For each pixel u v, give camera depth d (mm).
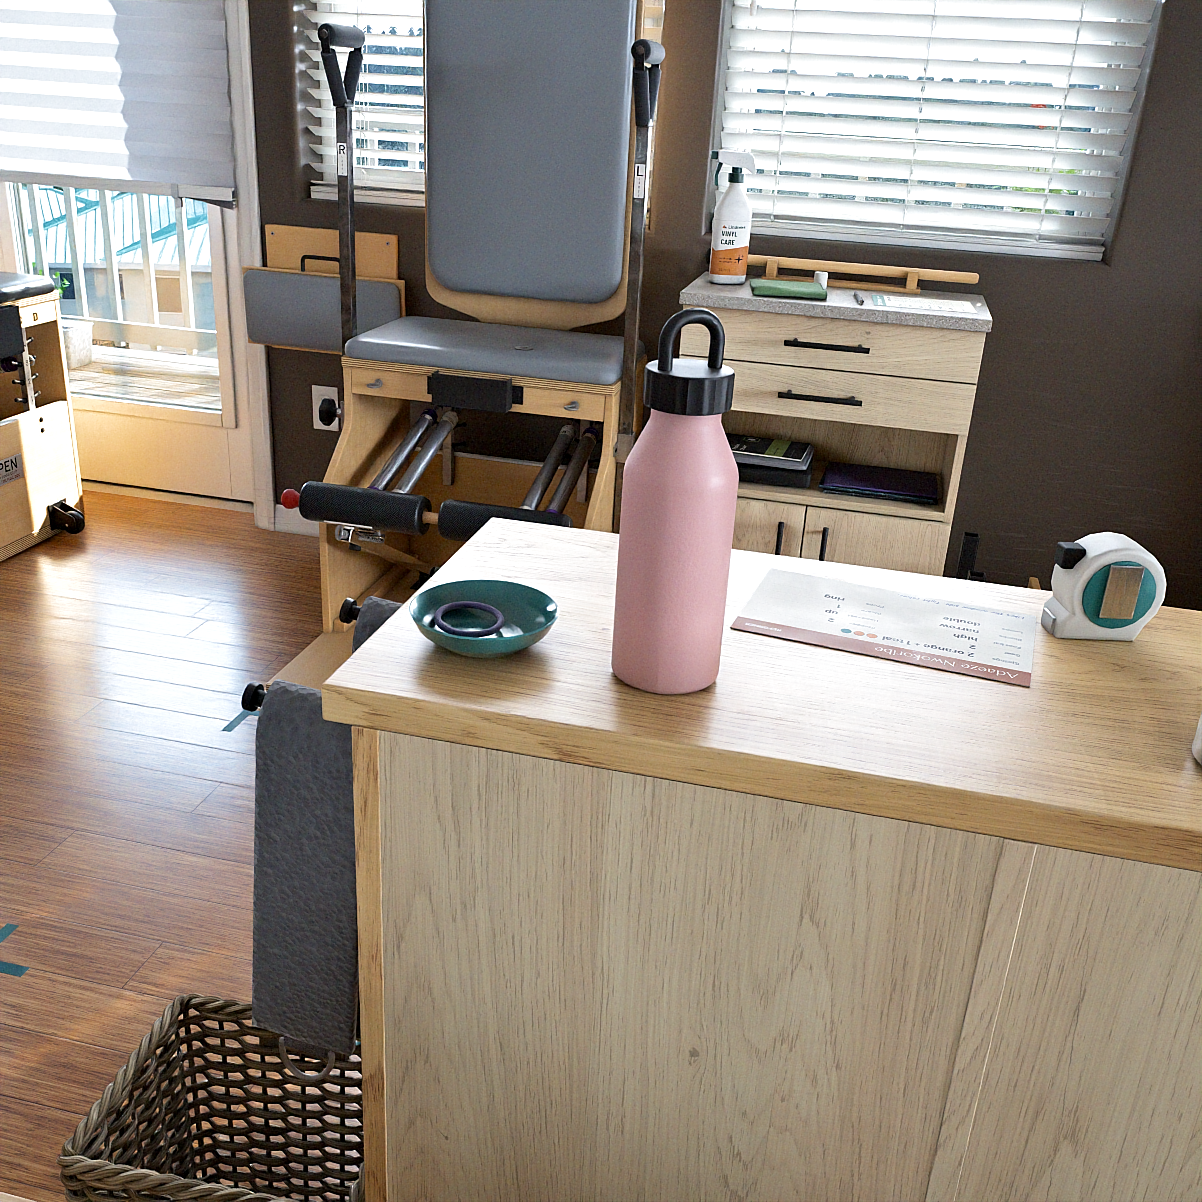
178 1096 1187
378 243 2872
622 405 2431
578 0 2379
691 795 705
